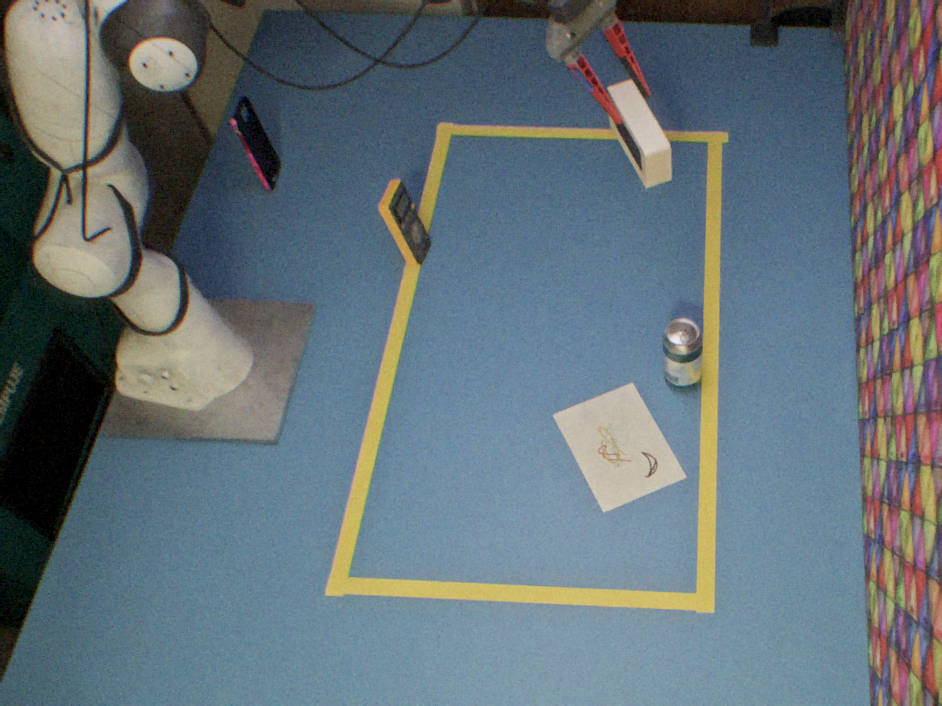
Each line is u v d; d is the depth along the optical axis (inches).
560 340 61.87
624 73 73.71
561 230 66.25
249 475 57.19
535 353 61.38
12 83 40.38
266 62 74.23
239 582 53.97
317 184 68.23
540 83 73.17
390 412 59.28
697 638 52.48
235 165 69.09
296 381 60.35
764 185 68.26
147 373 57.26
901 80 49.60
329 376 60.53
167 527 55.57
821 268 64.70
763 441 58.35
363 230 66.22
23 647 52.17
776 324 62.50
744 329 62.30
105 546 55.00
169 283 51.98
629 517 55.92
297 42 75.33
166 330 53.43
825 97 72.50
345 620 52.93
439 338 61.93
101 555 54.74
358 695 50.96
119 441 58.27
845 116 71.55
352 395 59.86
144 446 58.11
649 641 52.39
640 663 51.81
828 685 51.26
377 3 96.93
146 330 53.98
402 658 51.92
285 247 65.49
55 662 51.78
